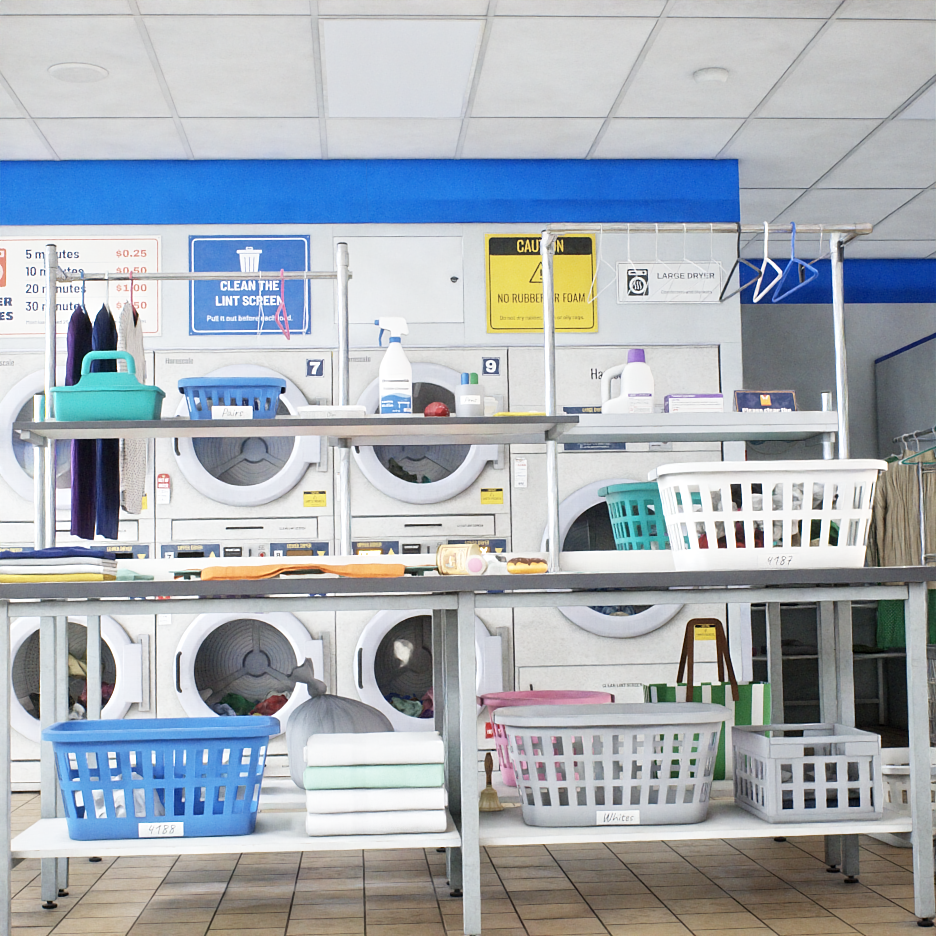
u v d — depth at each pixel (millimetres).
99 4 5474
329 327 7453
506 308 7510
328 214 7480
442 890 4686
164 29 5733
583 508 7433
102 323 4902
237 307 7426
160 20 5642
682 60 6185
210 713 7249
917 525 8337
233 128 6975
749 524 4218
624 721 4121
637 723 4121
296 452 7360
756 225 4558
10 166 7398
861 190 8282
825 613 4893
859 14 5710
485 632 7358
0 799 3911
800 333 9960
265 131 7031
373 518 7396
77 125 6877
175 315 7409
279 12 5590
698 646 7456
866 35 5931
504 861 5170
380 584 3962
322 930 4156
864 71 6351
